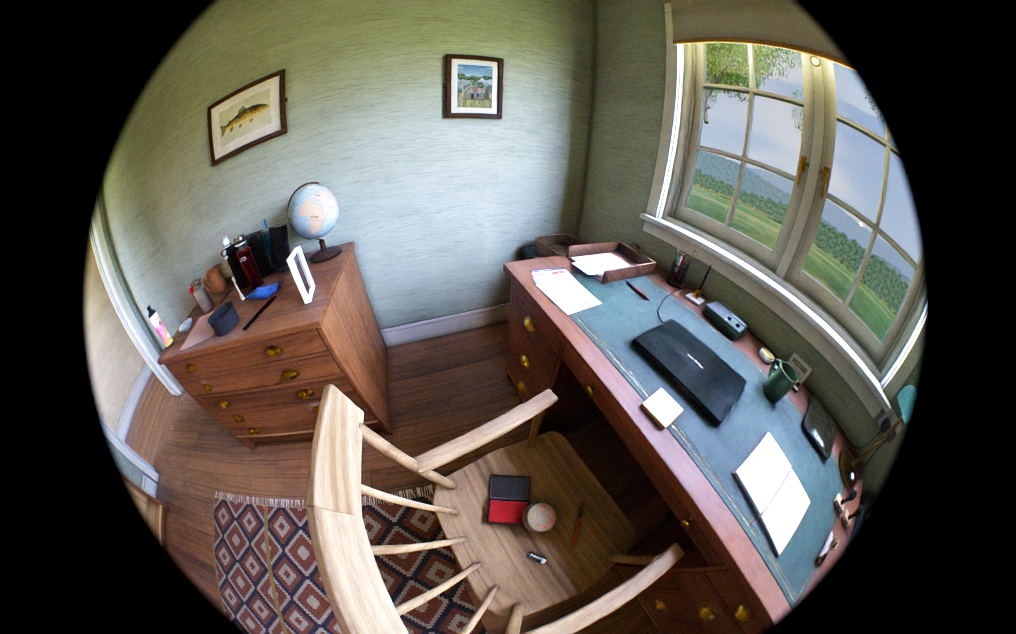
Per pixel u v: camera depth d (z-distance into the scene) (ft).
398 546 0.672
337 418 0.798
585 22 2.422
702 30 1.009
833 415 0.778
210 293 2.206
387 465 2.990
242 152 1.848
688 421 1.294
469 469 1.904
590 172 4.404
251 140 1.822
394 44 2.011
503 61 2.686
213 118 1.117
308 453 2.812
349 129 2.599
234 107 1.289
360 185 3.185
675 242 3.024
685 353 1.754
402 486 2.751
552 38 2.597
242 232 2.521
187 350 1.196
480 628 1.078
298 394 2.228
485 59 2.591
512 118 3.428
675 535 1.501
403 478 2.860
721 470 0.933
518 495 1.703
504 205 4.368
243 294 2.204
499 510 1.561
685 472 1.002
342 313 2.683
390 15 1.624
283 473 2.348
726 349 1.849
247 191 2.245
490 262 4.983
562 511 1.569
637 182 3.417
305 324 1.832
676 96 2.070
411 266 4.362
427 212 3.909
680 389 1.521
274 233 2.275
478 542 1.340
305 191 2.348
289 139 2.211
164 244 1.410
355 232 3.574
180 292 2.044
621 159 3.560
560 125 3.752
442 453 1.410
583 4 2.118
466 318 5.524
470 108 3.081
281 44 1.102
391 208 3.617
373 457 3.056
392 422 3.640
